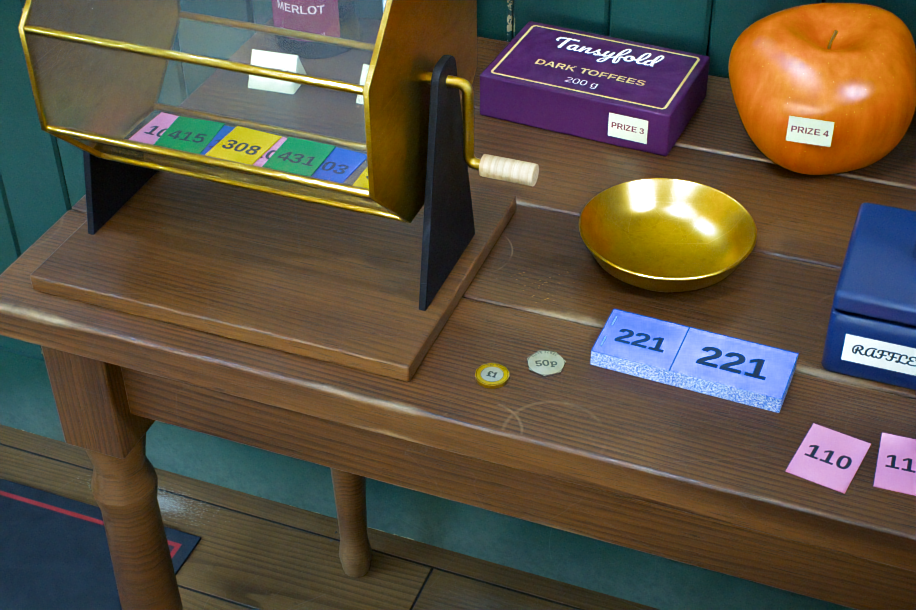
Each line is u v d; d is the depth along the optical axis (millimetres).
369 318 990
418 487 1047
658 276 1042
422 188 977
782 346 982
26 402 1983
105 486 1169
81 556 1831
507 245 1081
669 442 908
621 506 981
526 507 1017
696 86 1208
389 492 1812
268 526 1874
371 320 988
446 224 998
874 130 1095
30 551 1839
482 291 1036
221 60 880
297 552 1837
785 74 1092
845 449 900
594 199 1074
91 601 1772
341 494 1708
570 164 1169
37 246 1088
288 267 1039
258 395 983
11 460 1978
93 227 1072
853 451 898
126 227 1082
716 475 885
